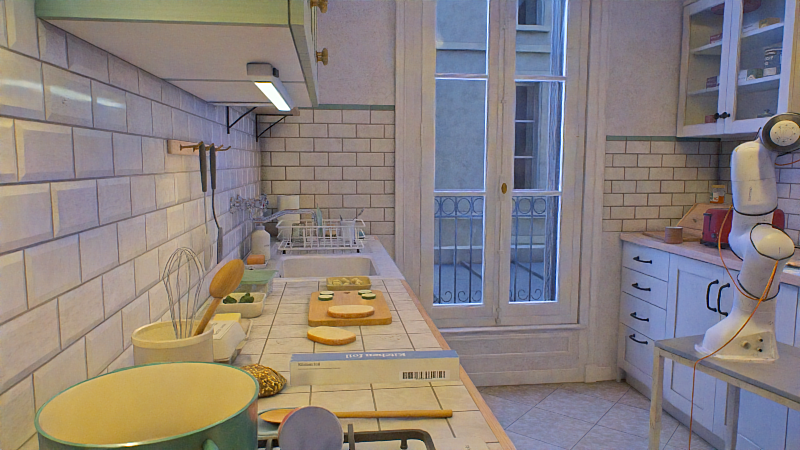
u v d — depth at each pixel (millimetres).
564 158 3306
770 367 1613
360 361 1042
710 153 3382
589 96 3243
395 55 3065
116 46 889
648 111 3304
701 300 2651
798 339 2095
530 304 3383
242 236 2345
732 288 2435
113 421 690
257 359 1175
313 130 3074
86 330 835
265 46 885
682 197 3390
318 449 664
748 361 1652
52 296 735
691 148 3362
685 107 3202
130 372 701
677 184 3377
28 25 679
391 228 3189
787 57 2481
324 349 1239
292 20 746
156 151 1181
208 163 1699
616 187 3330
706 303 2538
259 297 1585
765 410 2268
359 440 785
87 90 843
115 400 691
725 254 2551
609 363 3455
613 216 3348
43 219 710
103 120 903
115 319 946
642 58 3264
